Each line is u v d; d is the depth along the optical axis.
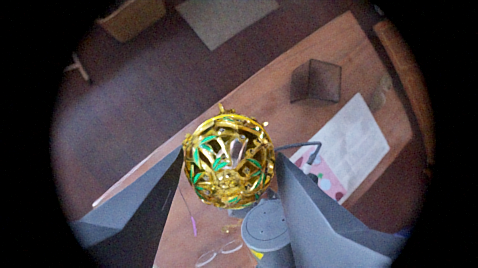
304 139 0.408
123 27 0.767
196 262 0.383
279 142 0.396
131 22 0.777
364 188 0.459
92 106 0.889
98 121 0.904
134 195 0.059
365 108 0.436
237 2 0.982
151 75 0.941
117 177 0.950
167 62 0.951
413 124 1.368
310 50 0.392
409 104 1.339
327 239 0.059
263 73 0.376
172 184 0.085
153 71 0.941
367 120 0.440
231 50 1.014
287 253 0.139
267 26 1.042
